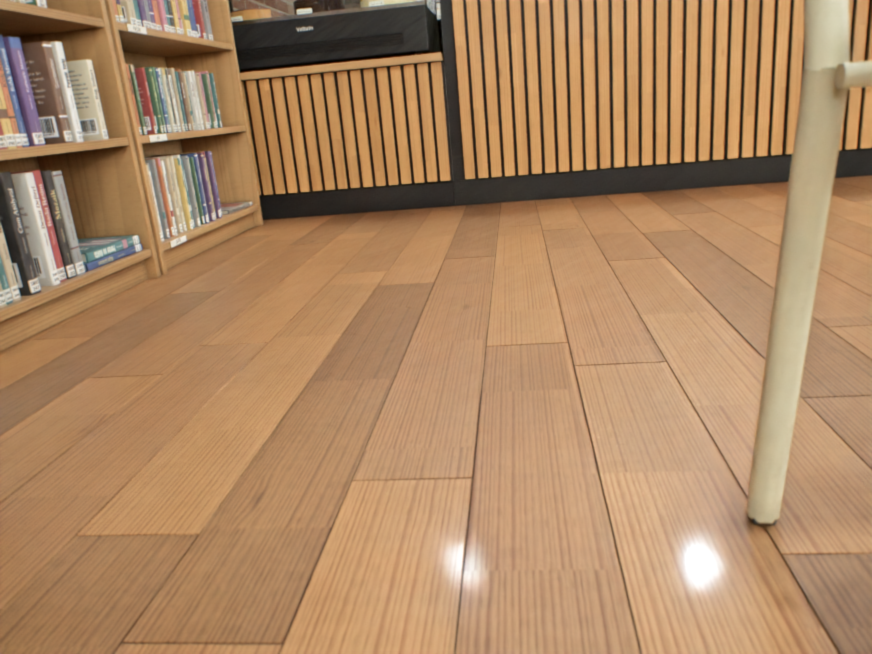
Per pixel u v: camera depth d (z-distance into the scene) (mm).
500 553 678
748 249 1784
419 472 841
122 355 1392
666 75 2765
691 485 762
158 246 2107
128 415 1092
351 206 3065
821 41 483
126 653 592
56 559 734
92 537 768
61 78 1739
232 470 888
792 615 567
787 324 576
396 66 2861
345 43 2862
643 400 980
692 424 898
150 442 990
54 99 1702
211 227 2482
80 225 2068
